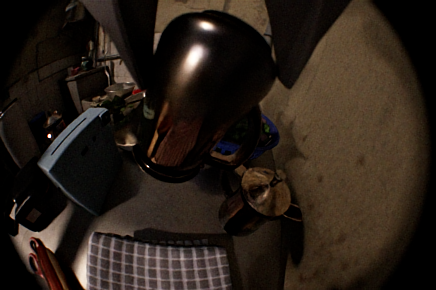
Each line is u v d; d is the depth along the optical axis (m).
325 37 0.135
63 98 1.062
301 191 0.192
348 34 0.061
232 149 0.208
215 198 0.206
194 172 0.101
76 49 0.836
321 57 0.170
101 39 0.884
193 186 0.215
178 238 0.144
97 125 0.123
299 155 0.236
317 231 0.114
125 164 0.211
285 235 0.179
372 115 0.063
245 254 0.141
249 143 0.095
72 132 0.086
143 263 0.072
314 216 0.135
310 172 0.184
